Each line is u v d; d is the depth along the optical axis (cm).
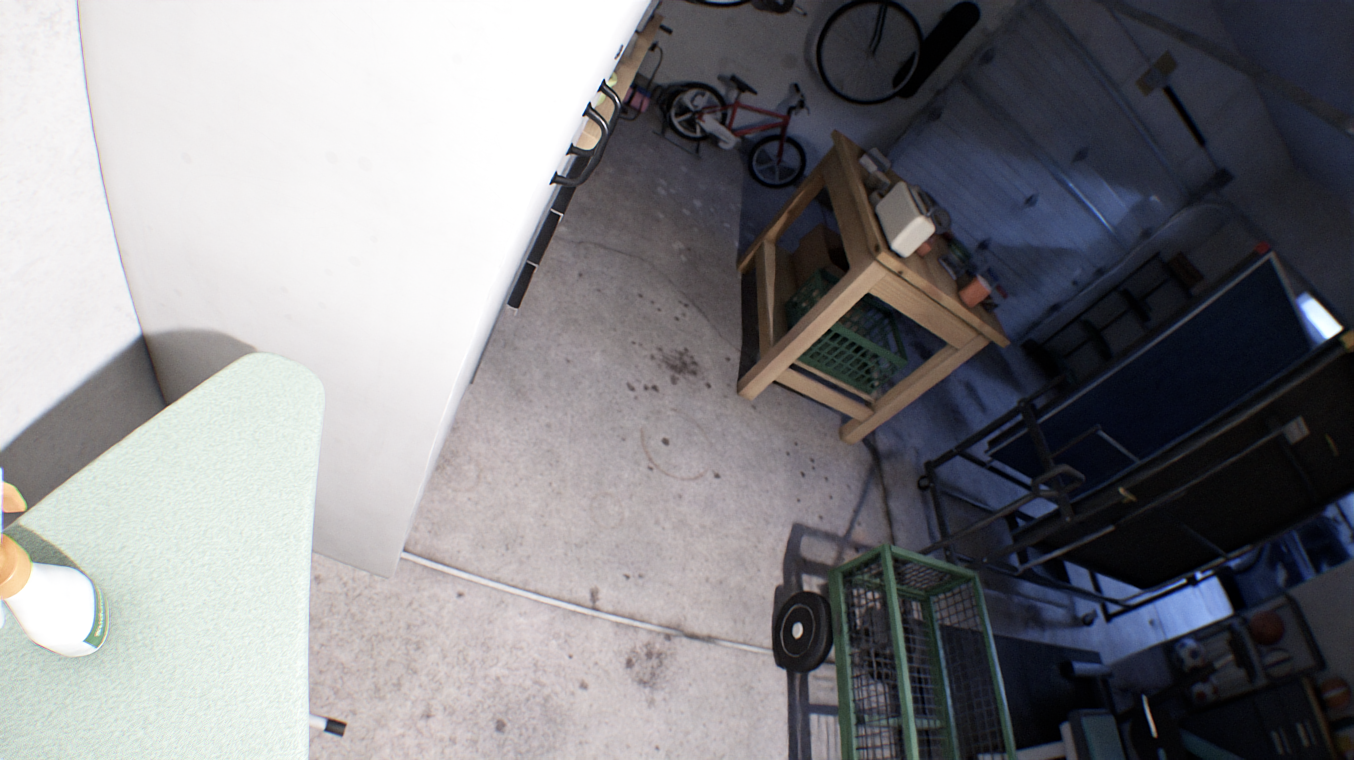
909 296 180.3
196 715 27.4
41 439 41.5
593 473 162.4
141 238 45.0
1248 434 144.0
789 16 316.5
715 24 323.0
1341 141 236.0
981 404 357.8
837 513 210.5
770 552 180.4
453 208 42.9
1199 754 169.6
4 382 34.3
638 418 185.3
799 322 199.2
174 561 32.1
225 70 33.3
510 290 130.6
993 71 322.7
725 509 181.6
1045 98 331.0
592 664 126.8
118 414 56.0
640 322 215.5
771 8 282.3
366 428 67.1
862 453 244.1
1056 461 224.0
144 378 60.2
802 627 149.9
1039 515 311.1
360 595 107.1
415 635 108.8
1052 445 215.3
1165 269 417.0
